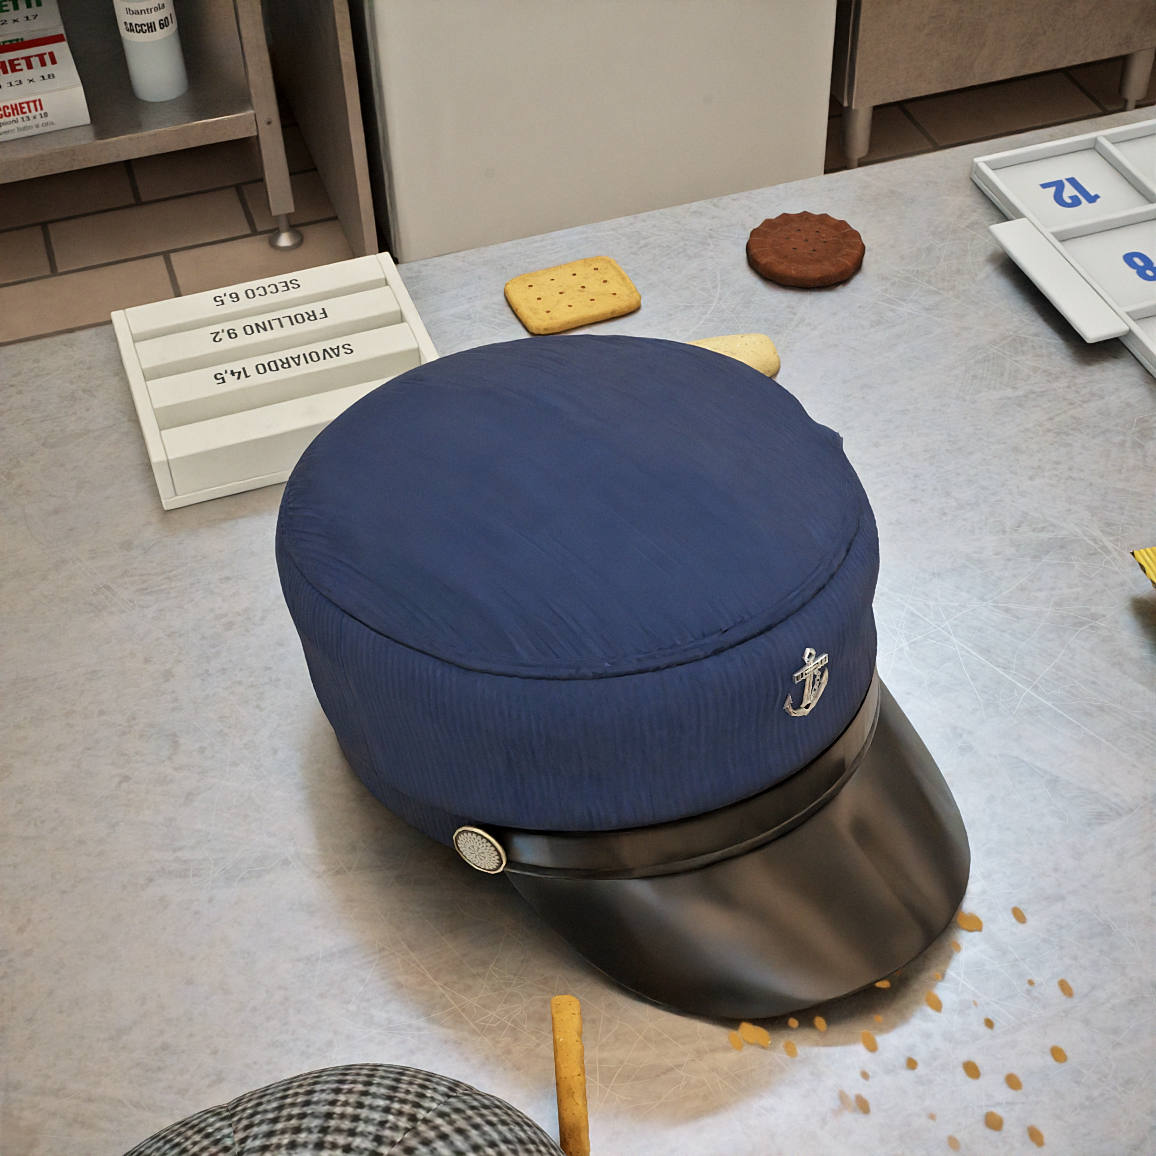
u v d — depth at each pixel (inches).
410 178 83.02
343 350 29.41
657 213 33.80
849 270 32.00
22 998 22.09
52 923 22.86
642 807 20.81
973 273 32.20
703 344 30.09
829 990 21.25
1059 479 28.28
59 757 24.80
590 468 21.26
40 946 22.62
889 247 32.83
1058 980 21.89
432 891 23.06
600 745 20.18
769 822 21.45
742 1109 20.79
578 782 20.71
